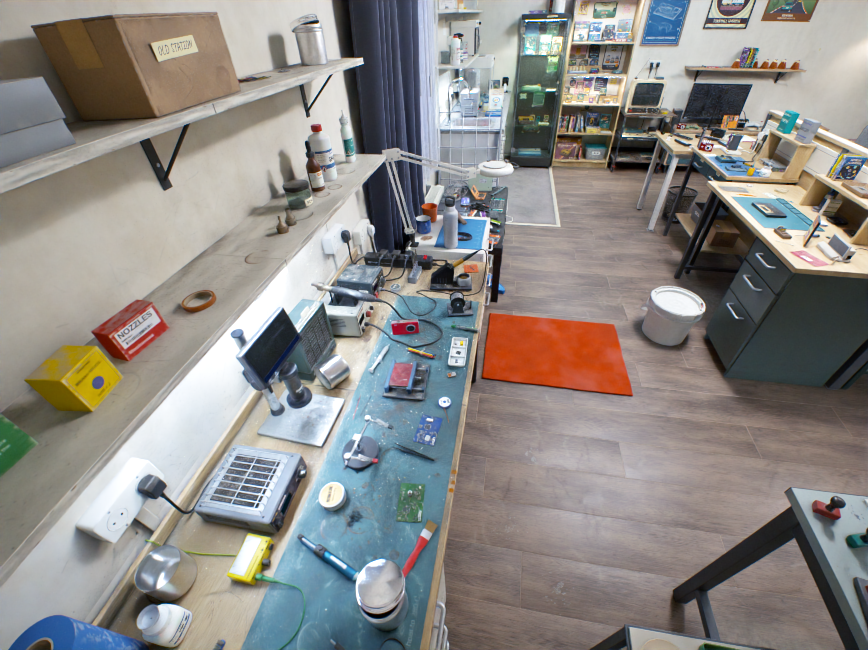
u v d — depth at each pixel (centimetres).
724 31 393.4
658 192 415.8
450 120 319.2
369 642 66.4
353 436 90.8
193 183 84.0
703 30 396.6
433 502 85.8
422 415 104.4
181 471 88.1
